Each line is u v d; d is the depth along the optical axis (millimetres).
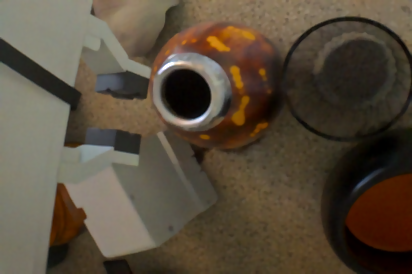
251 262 281
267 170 288
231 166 301
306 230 267
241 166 297
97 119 360
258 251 280
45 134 116
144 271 320
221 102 218
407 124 249
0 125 105
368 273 189
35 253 100
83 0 142
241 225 290
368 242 235
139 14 299
